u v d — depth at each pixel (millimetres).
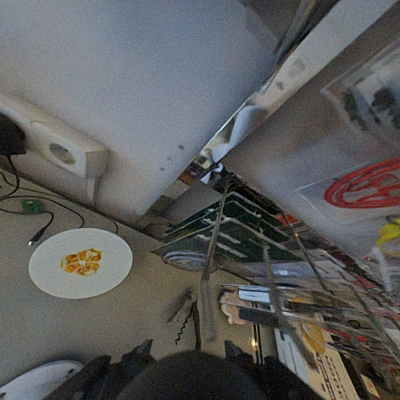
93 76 138
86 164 190
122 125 171
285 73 89
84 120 178
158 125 160
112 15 105
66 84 150
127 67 126
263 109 105
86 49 124
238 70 111
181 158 186
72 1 104
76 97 159
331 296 114
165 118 152
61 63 137
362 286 247
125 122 167
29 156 267
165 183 231
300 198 188
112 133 183
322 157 143
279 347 317
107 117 168
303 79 89
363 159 136
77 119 180
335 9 69
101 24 110
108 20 107
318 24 73
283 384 71
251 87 116
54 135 163
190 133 158
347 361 368
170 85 129
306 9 56
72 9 108
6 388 128
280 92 96
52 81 152
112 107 157
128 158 209
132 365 76
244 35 97
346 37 74
